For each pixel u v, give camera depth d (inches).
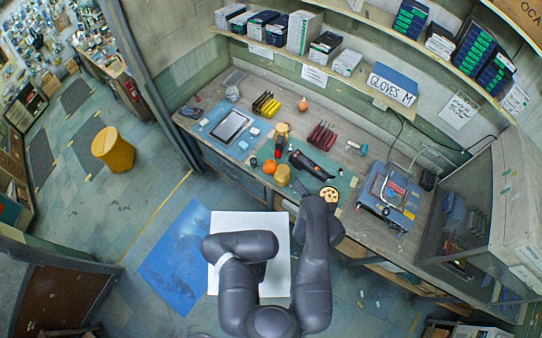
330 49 31.71
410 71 31.97
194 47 44.48
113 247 59.64
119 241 61.09
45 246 32.64
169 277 57.55
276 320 12.65
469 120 29.61
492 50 14.26
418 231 38.37
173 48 39.37
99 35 61.19
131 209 67.42
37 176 68.21
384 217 37.66
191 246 63.33
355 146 46.91
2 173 41.84
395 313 53.81
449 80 27.68
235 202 71.71
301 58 35.54
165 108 45.06
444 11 19.77
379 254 36.44
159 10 30.13
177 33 37.67
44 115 90.41
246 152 45.60
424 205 41.26
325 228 22.43
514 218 14.84
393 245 37.07
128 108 91.10
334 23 33.82
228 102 52.38
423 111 36.09
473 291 29.90
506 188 18.65
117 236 61.85
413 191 39.77
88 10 66.00
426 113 35.91
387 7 25.54
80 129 84.16
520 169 16.54
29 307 17.49
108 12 21.62
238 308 15.73
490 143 26.67
